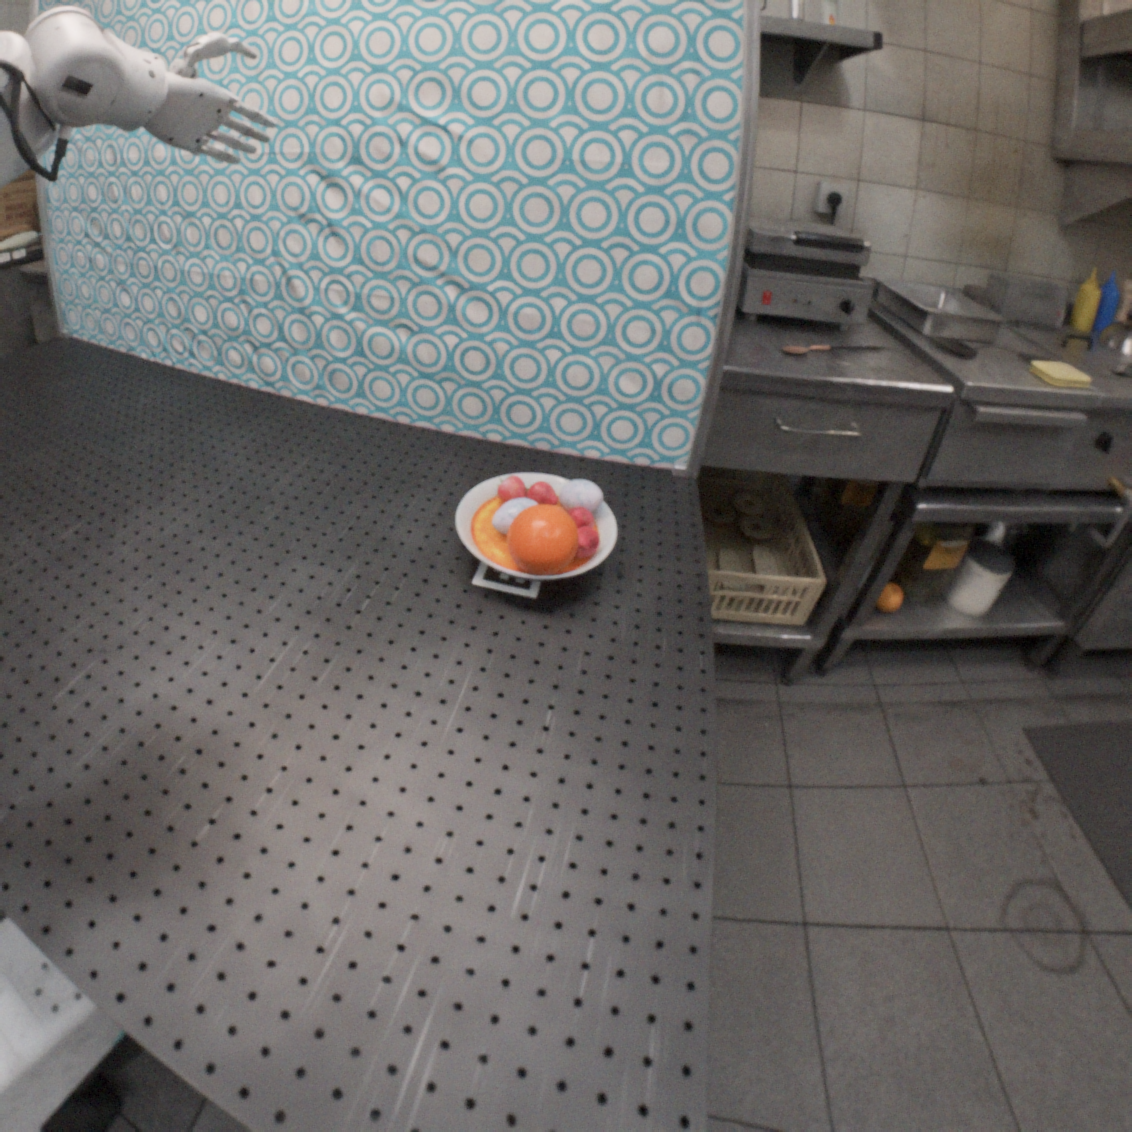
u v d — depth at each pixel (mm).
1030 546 872
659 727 371
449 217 823
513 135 755
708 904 204
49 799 270
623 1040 131
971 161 1035
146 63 424
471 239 819
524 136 749
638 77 668
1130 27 564
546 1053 131
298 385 1022
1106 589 577
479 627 515
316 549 634
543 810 308
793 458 819
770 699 918
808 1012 292
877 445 751
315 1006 160
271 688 431
